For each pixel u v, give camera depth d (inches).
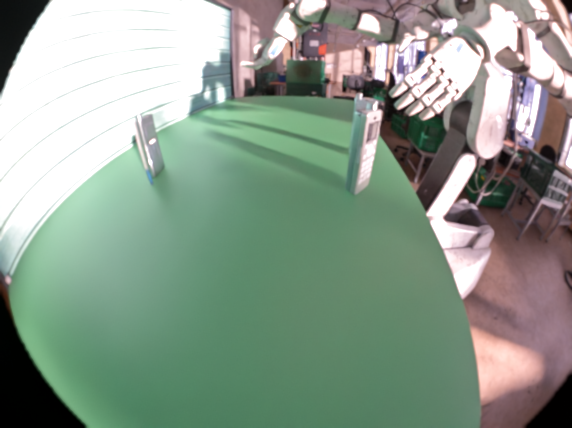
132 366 3.07
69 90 7.68
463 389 2.74
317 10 16.13
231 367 4.25
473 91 16.81
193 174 13.65
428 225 9.79
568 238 35.40
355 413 3.09
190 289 6.38
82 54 7.25
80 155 11.84
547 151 46.50
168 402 2.54
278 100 41.98
